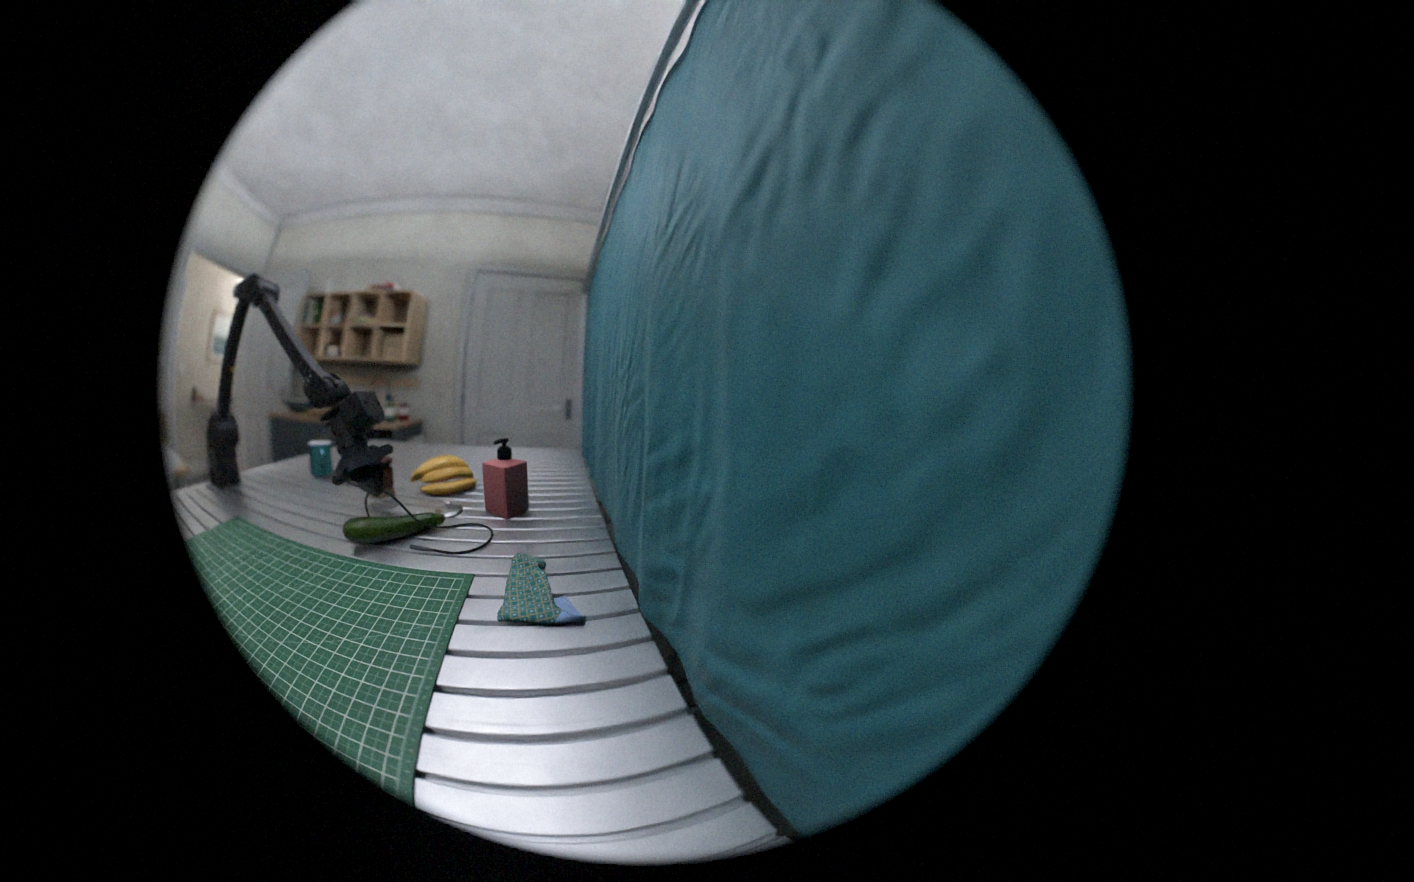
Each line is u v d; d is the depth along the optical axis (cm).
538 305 183.0
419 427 143.7
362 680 7.3
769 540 11.9
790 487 11.3
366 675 8.1
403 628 16.2
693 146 22.7
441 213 154.5
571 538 46.0
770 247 12.7
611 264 65.4
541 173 144.1
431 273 154.1
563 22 46.6
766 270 13.1
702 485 20.4
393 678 9.6
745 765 14.4
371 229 132.8
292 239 98.5
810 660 7.7
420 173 117.9
